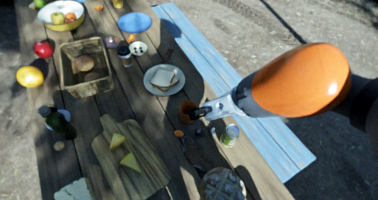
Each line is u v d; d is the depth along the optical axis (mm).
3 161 1481
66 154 795
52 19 1174
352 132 1794
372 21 2824
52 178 743
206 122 913
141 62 1098
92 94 956
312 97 298
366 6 3040
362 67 2280
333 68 282
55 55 1090
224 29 2525
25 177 1430
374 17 2886
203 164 794
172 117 917
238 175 794
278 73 335
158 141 848
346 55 2382
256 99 384
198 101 975
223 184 683
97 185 738
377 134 254
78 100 938
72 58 1061
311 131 1775
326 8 2949
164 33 1248
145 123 892
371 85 308
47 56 1054
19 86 1863
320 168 1591
